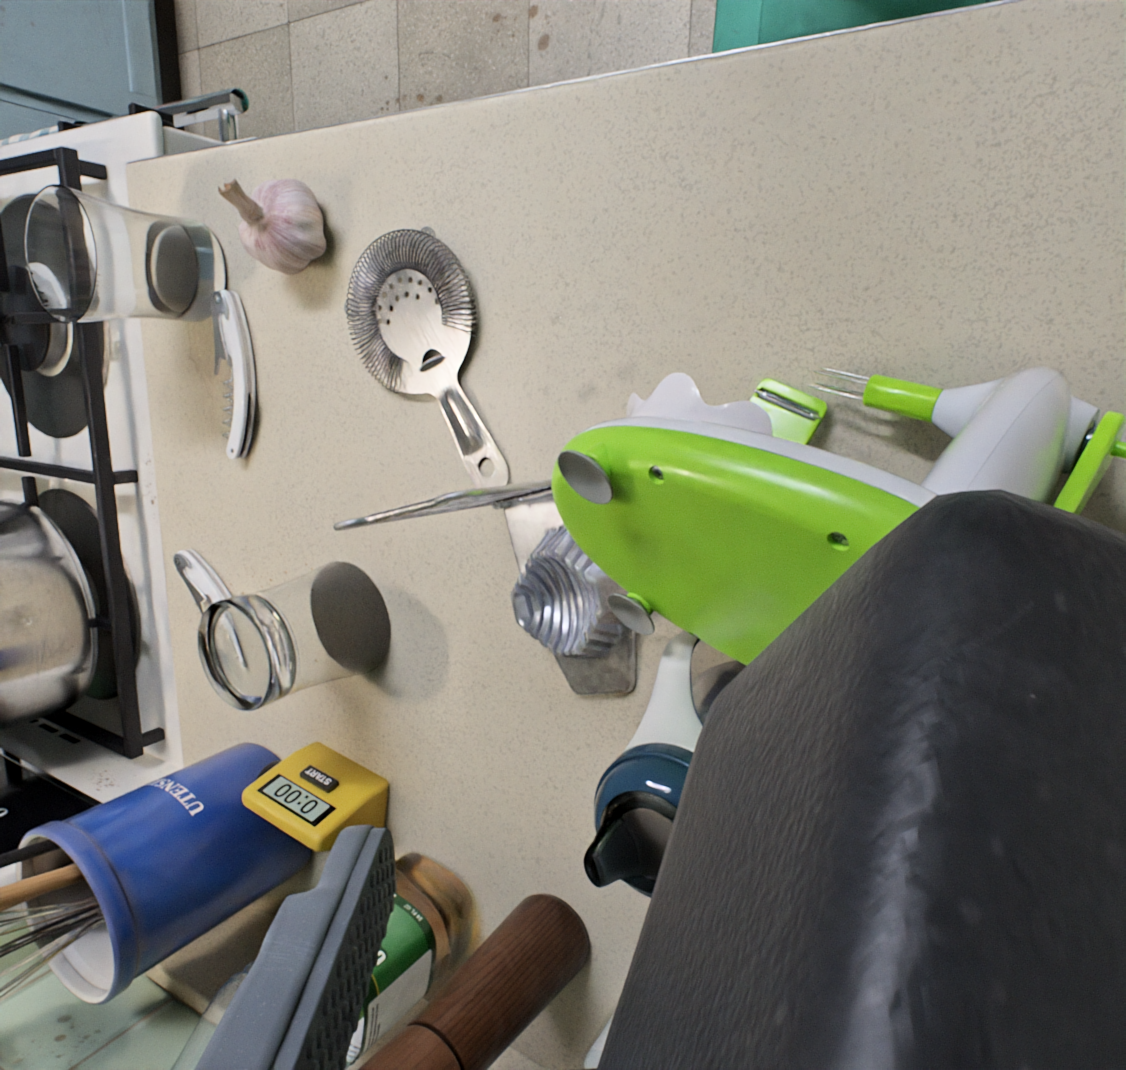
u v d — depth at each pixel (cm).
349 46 160.0
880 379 33.3
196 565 63.2
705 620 31.9
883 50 33.0
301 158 50.8
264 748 64.3
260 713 64.3
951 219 32.8
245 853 57.9
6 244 76.1
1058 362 31.8
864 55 33.3
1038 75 30.4
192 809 56.8
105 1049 57.2
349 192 49.3
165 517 66.2
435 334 46.9
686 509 27.1
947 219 32.9
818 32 93.8
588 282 41.9
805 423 36.4
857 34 33.4
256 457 58.6
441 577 51.3
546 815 50.4
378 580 54.4
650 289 40.2
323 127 49.9
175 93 186.9
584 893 50.0
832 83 34.2
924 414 32.2
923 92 32.5
